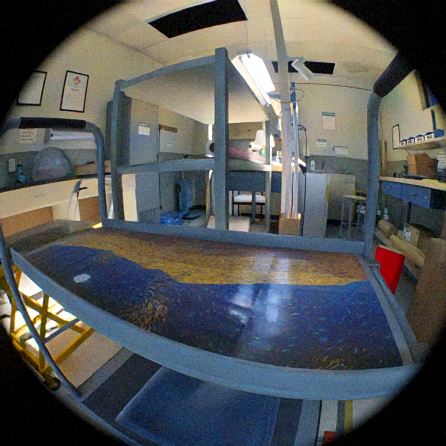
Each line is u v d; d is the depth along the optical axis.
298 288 0.265
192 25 1.881
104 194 0.590
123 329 0.159
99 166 0.561
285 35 2.076
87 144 2.054
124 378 0.549
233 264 0.347
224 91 0.482
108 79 2.069
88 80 1.771
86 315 0.183
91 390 0.453
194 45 2.456
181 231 0.488
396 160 2.650
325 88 3.354
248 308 0.228
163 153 3.554
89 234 0.499
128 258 0.360
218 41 2.369
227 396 0.514
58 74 1.358
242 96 0.770
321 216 2.671
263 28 1.965
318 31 1.804
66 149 1.784
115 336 0.170
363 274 0.284
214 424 0.407
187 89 0.675
